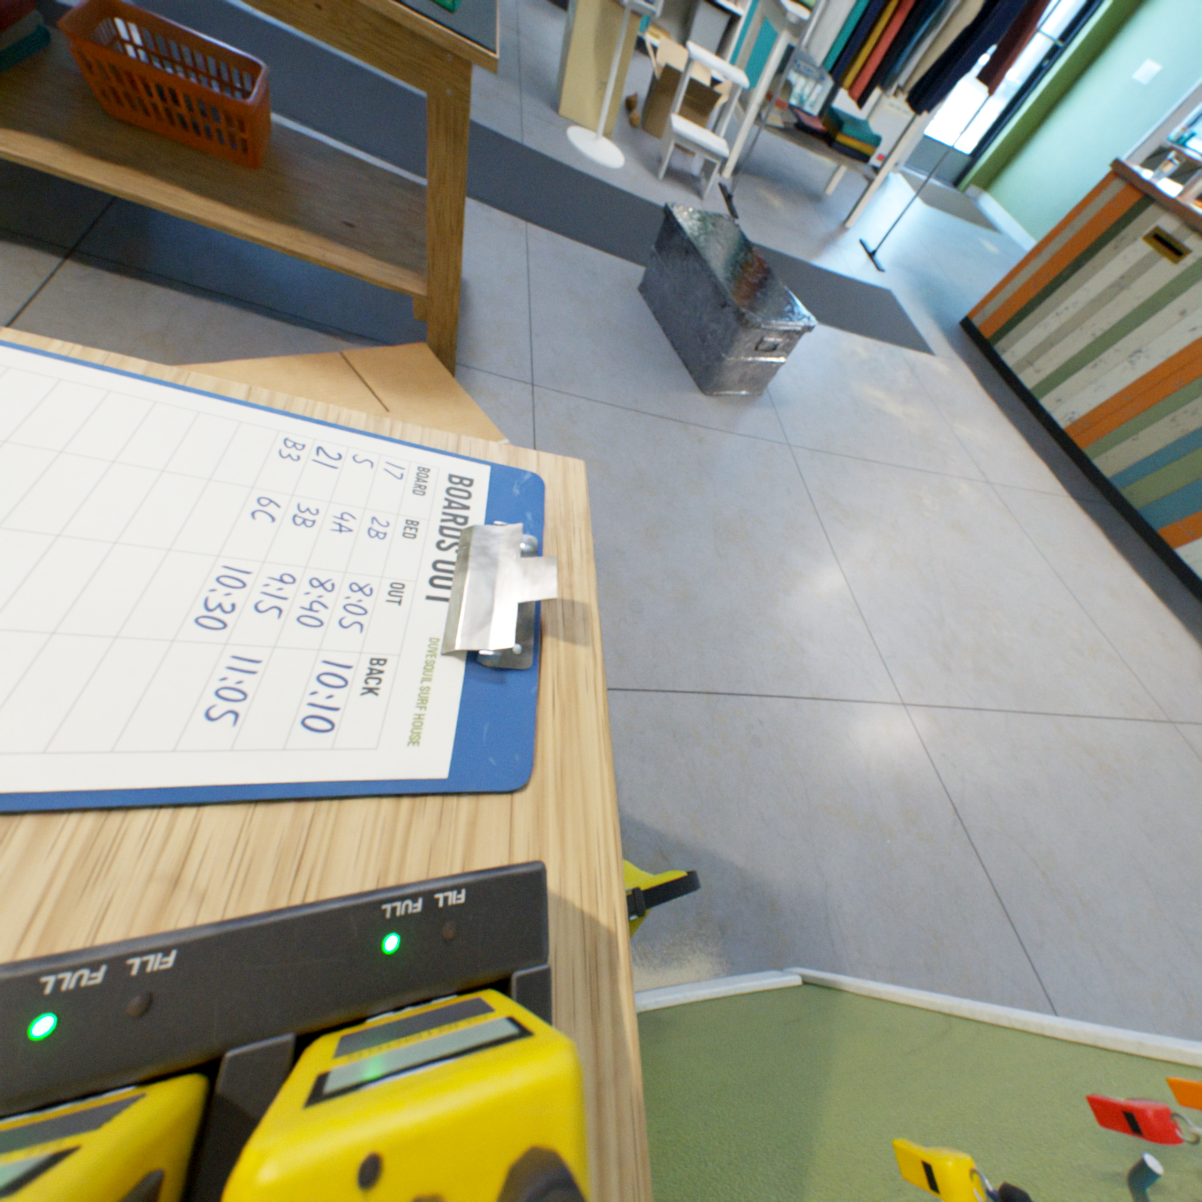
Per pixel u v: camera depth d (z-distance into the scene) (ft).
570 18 10.464
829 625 5.616
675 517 5.745
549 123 10.562
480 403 5.636
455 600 0.939
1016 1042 2.176
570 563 1.113
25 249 4.679
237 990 0.513
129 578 0.802
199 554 0.851
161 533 0.851
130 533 0.837
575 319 7.272
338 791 0.737
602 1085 0.684
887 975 3.820
